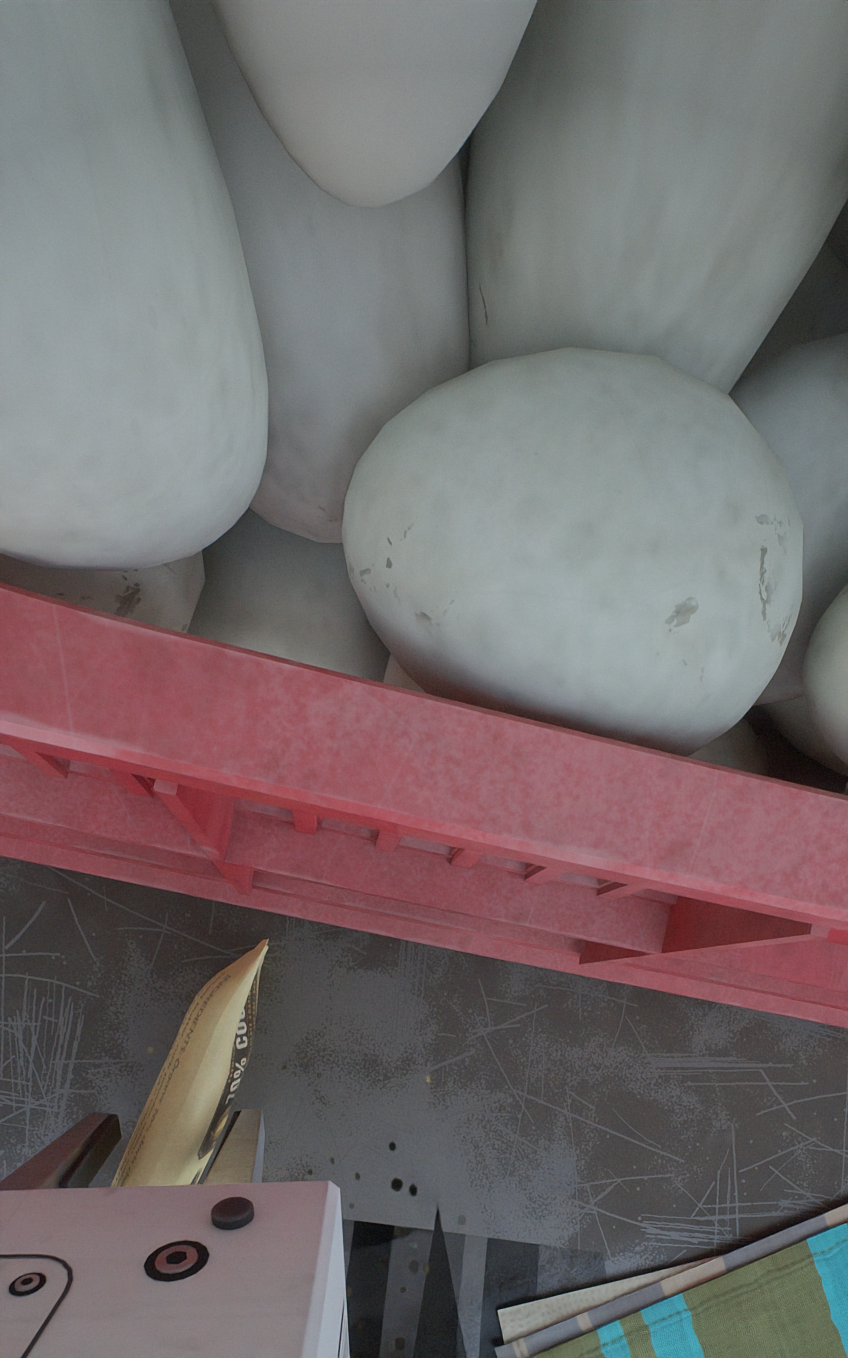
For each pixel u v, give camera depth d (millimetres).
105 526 80
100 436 72
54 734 83
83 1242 107
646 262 95
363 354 99
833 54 92
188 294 73
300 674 86
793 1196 258
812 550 114
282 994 234
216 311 76
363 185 75
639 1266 252
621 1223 251
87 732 83
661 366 89
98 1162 185
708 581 87
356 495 95
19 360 66
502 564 87
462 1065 242
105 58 67
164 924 229
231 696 85
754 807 93
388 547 93
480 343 108
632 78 91
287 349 98
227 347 78
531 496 85
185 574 119
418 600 93
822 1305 256
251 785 86
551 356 89
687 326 99
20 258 64
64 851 211
